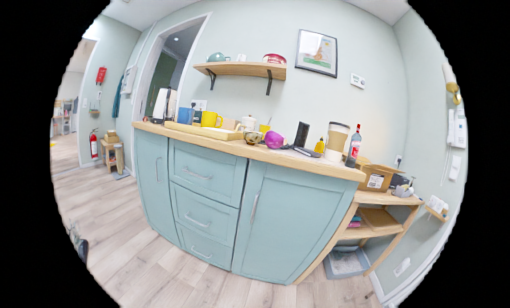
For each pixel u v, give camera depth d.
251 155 0.370
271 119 0.745
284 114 0.764
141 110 1.219
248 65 0.605
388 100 0.582
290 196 0.393
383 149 0.648
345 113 0.686
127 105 1.095
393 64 0.493
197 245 0.534
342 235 0.432
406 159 0.552
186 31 1.362
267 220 0.421
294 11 0.603
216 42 0.765
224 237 0.476
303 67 0.675
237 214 0.434
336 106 0.692
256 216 0.426
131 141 1.127
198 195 0.457
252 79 0.767
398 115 0.573
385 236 0.515
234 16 0.697
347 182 0.346
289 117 0.761
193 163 0.444
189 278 0.428
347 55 0.605
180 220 0.515
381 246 0.496
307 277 0.566
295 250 0.422
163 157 0.471
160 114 0.557
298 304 0.338
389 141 0.627
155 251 0.501
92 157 0.755
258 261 0.469
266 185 0.402
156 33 0.866
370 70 0.581
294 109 0.749
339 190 0.354
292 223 0.405
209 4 0.697
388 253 0.354
